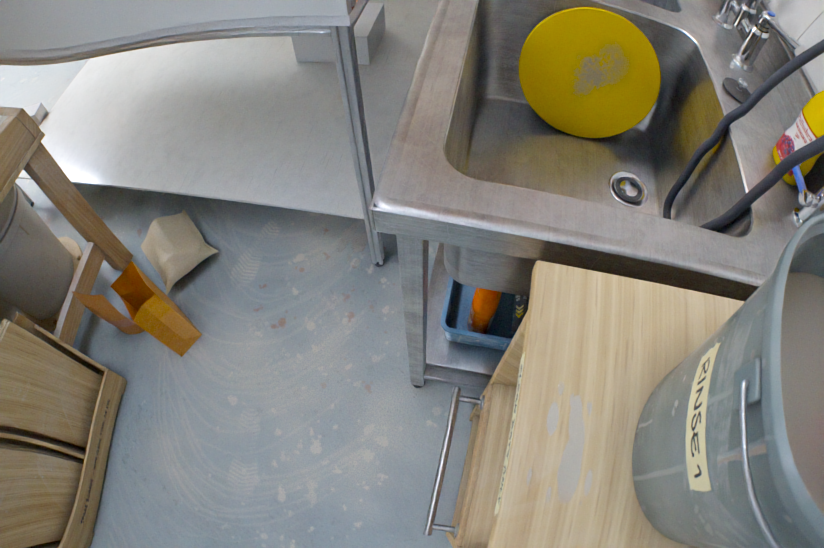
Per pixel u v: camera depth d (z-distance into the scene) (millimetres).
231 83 1602
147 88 1642
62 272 1304
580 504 373
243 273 1494
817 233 228
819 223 228
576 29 783
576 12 757
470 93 812
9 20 696
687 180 723
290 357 1367
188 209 1618
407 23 1734
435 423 1276
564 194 891
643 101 854
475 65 832
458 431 1264
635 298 464
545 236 498
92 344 1375
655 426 349
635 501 369
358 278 1480
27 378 894
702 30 721
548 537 361
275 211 1601
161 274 1426
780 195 530
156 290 1226
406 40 1677
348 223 1572
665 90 846
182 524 1117
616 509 368
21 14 678
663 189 858
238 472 1207
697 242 494
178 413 1281
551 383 427
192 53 1726
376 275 1484
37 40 734
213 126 1499
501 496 381
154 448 1224
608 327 450
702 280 492
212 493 1172
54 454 973
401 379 1335
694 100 724
